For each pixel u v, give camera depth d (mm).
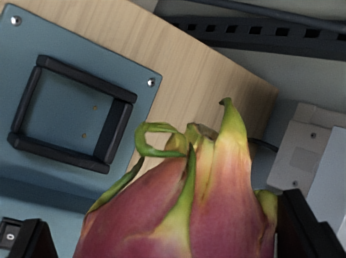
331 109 513
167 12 871
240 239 130
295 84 567
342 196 269
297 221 124
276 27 558
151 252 123
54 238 330
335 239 124
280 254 145
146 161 462
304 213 125
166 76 452
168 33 442
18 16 335
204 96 489
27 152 342
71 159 364
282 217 136
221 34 639
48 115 372
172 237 122
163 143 470
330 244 110
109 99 404
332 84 522
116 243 130
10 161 360
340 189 272
